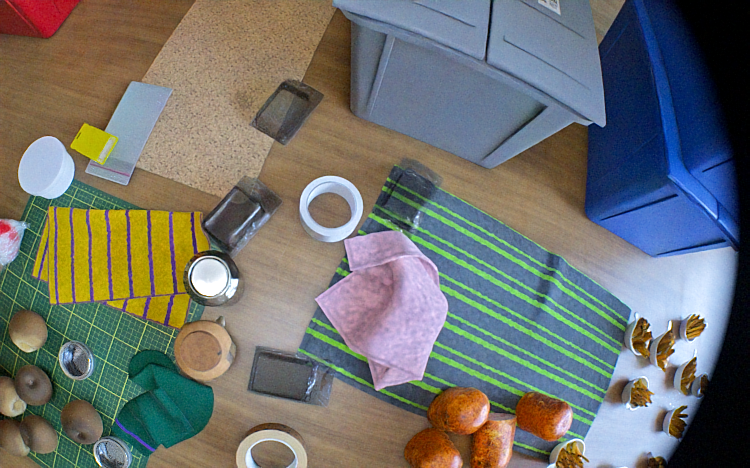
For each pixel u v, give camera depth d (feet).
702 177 1.212
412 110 2.095
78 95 2.513
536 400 1.875
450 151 2.373
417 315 1.955
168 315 2.137
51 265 2.186
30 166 2.121
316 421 2.019
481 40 1.389
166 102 2.467
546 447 1.917
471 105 1.792
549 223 2.302
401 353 1.964
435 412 1.895
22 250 2.219
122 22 2.682
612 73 2.104
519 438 1.947
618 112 1.988
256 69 2.527
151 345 2.100
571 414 1.650
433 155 2.401
